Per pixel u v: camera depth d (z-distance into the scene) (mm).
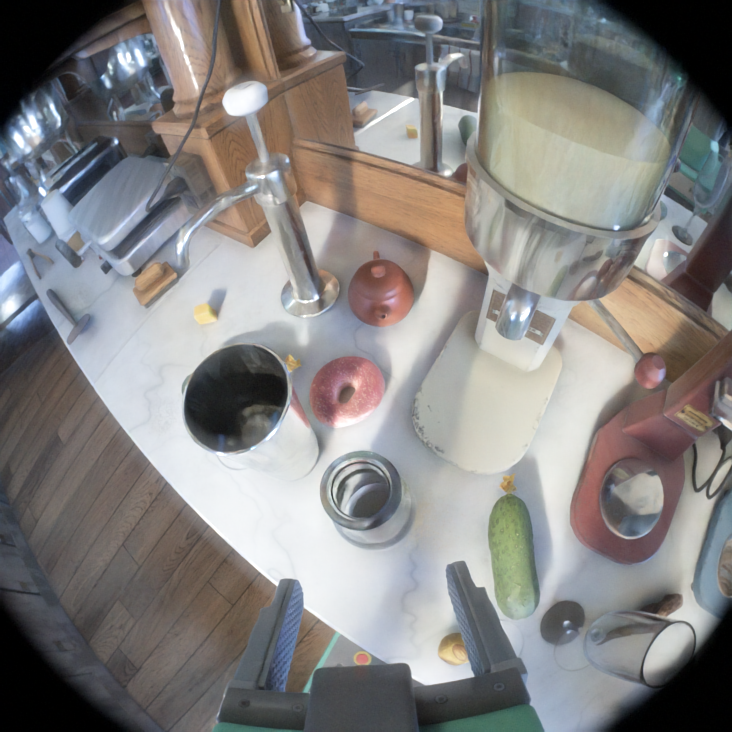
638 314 404
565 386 461
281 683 133
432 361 498
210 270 623
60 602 1127
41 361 1805
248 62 441
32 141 746
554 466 416
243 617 1129
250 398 400
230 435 384
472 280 553
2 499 1334
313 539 409
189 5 284
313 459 421
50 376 1737
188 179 491
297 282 518
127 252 589
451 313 529
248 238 608
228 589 1182
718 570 279
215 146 451
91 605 1134
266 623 161
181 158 485
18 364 1834
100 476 1426
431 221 533
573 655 302
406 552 392
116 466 1444
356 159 528
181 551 1257
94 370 556
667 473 361
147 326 583
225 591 1179
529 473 417
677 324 365
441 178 467
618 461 381
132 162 638
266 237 643
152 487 1389
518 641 325
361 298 487
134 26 322
